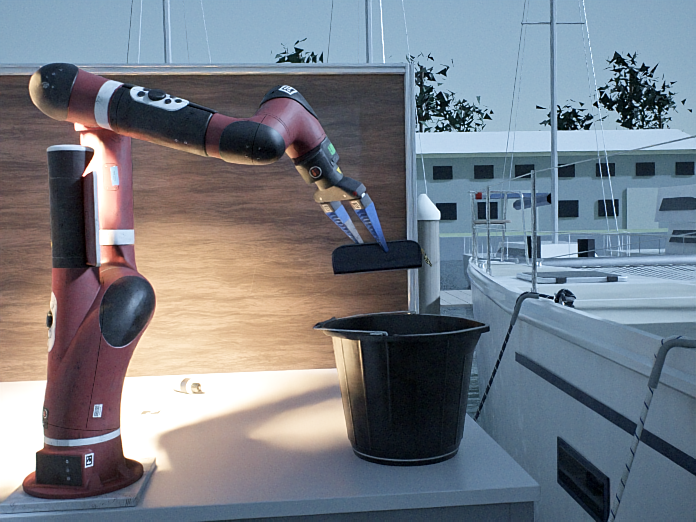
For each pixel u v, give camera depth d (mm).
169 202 2387
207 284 2412
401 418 1439
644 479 2279
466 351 1474
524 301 3501
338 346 1501
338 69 2391
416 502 1322
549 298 3305
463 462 1481
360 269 1536
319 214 2437
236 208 2409
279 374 2389
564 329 2913
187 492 1348
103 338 1314
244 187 2409
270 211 2421
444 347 1430
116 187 1529
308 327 2452
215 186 2399
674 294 3711
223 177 2400
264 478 1413
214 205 2402
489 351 4814
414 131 2426
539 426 3329
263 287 2431
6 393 2198
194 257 2404
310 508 1304
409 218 2438
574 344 2844
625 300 3493
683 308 3145
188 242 2399
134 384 2285
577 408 2843
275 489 1353
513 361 3733
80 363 1308
